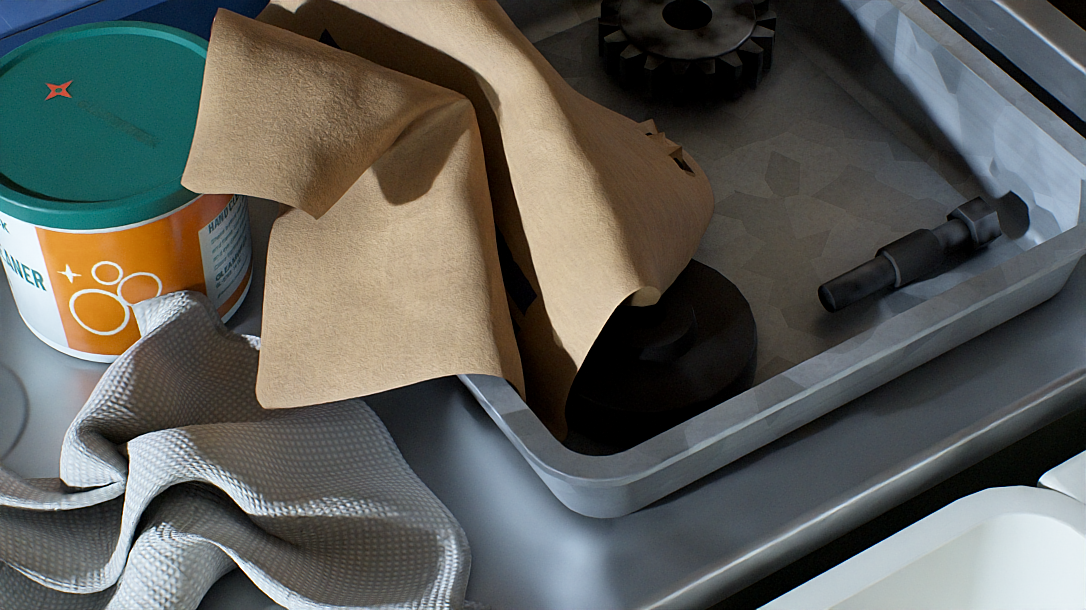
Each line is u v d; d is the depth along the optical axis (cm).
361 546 80.0
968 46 92.2
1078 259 87.1
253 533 79.0
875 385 85.0
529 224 83.6
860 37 96.7
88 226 81.2
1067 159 87.9
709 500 82.3
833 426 84.7
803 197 93.0
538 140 84.1
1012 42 91.4
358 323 82.7
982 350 87.2
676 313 84.2
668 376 83.1
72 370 87.4
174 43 87.5
